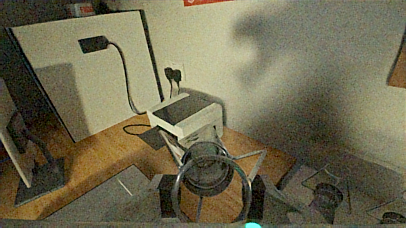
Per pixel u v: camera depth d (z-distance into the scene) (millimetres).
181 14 635
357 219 395
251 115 614
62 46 609
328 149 461
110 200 444
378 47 333
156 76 941
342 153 442
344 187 461
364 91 376
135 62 792
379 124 383
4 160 679
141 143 687
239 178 513
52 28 577
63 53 616
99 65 701
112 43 697
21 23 827
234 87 612
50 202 506
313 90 444
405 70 305
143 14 787
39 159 666
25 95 919
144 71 833
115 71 748
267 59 491
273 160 557
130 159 620
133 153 644
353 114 408
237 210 437
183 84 807
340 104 417
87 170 596
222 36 558
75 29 617
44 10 866
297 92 473
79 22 619
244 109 624
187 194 486
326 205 312
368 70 357
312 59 417
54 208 489
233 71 586
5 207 504
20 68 875
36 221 65
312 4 374
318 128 476
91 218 410
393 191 399
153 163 594
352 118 413
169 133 594
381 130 385
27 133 501
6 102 478
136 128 776
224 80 629
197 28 612
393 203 409
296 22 407
